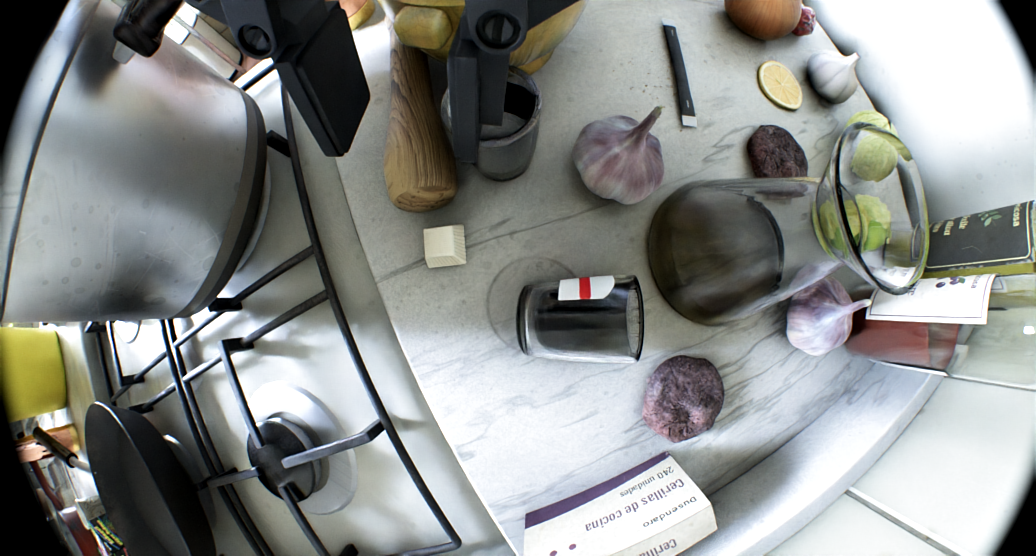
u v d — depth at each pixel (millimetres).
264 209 224
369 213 203
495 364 195
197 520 156
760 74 204
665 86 207
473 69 61
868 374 183
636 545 124
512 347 196
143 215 99
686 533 124
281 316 204
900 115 191
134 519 155
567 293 157
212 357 218
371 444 212
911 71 154
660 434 180
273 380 216
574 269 198
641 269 198
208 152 133
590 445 190
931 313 108
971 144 122
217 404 215
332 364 216
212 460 196
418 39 121
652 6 213
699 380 180
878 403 151
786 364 191
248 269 223
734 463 186
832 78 180
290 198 226
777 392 189
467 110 73
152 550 148
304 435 201
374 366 216
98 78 52
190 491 166
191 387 207
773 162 189
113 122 67
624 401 192
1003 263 78
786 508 133
